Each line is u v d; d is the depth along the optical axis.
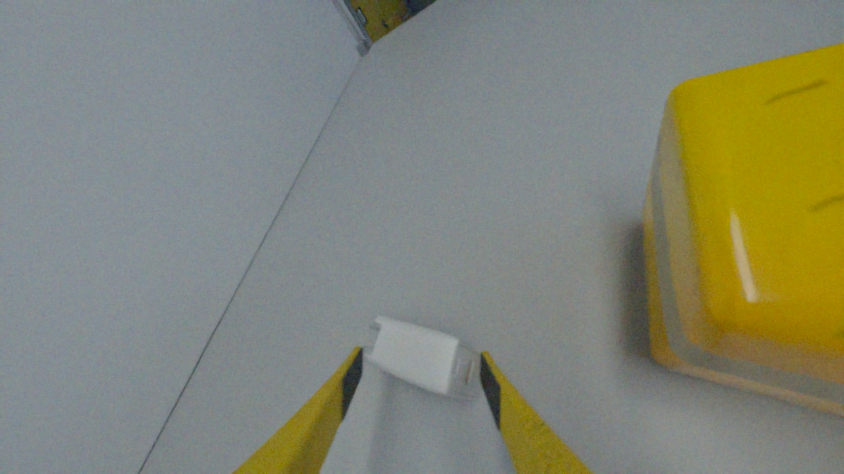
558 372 0.145
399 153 0.359
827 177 0.061
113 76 0.312
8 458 0.225
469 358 0.143
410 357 0.137
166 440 0.293
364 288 0.258
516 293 0.180
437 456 0.154
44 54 0.271
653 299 0.114
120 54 0.320
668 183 0.094
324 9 0.646
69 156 0.276
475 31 0.439
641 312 0.140
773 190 0.064
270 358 0.275
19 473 0.229
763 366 0.069
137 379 0.297
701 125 0.082
